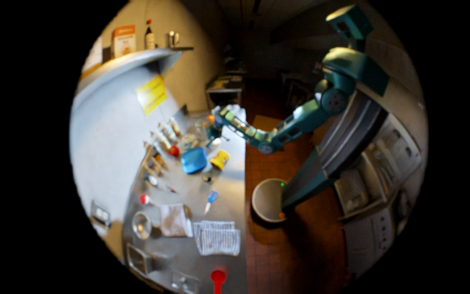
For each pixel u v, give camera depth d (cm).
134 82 34.0
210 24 119.8
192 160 64.1
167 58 49.9
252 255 71.0
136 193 34.2
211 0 77.5
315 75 251.5
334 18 10.5
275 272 50.5
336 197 118.4
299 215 107.5
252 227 98.7
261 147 48.7
